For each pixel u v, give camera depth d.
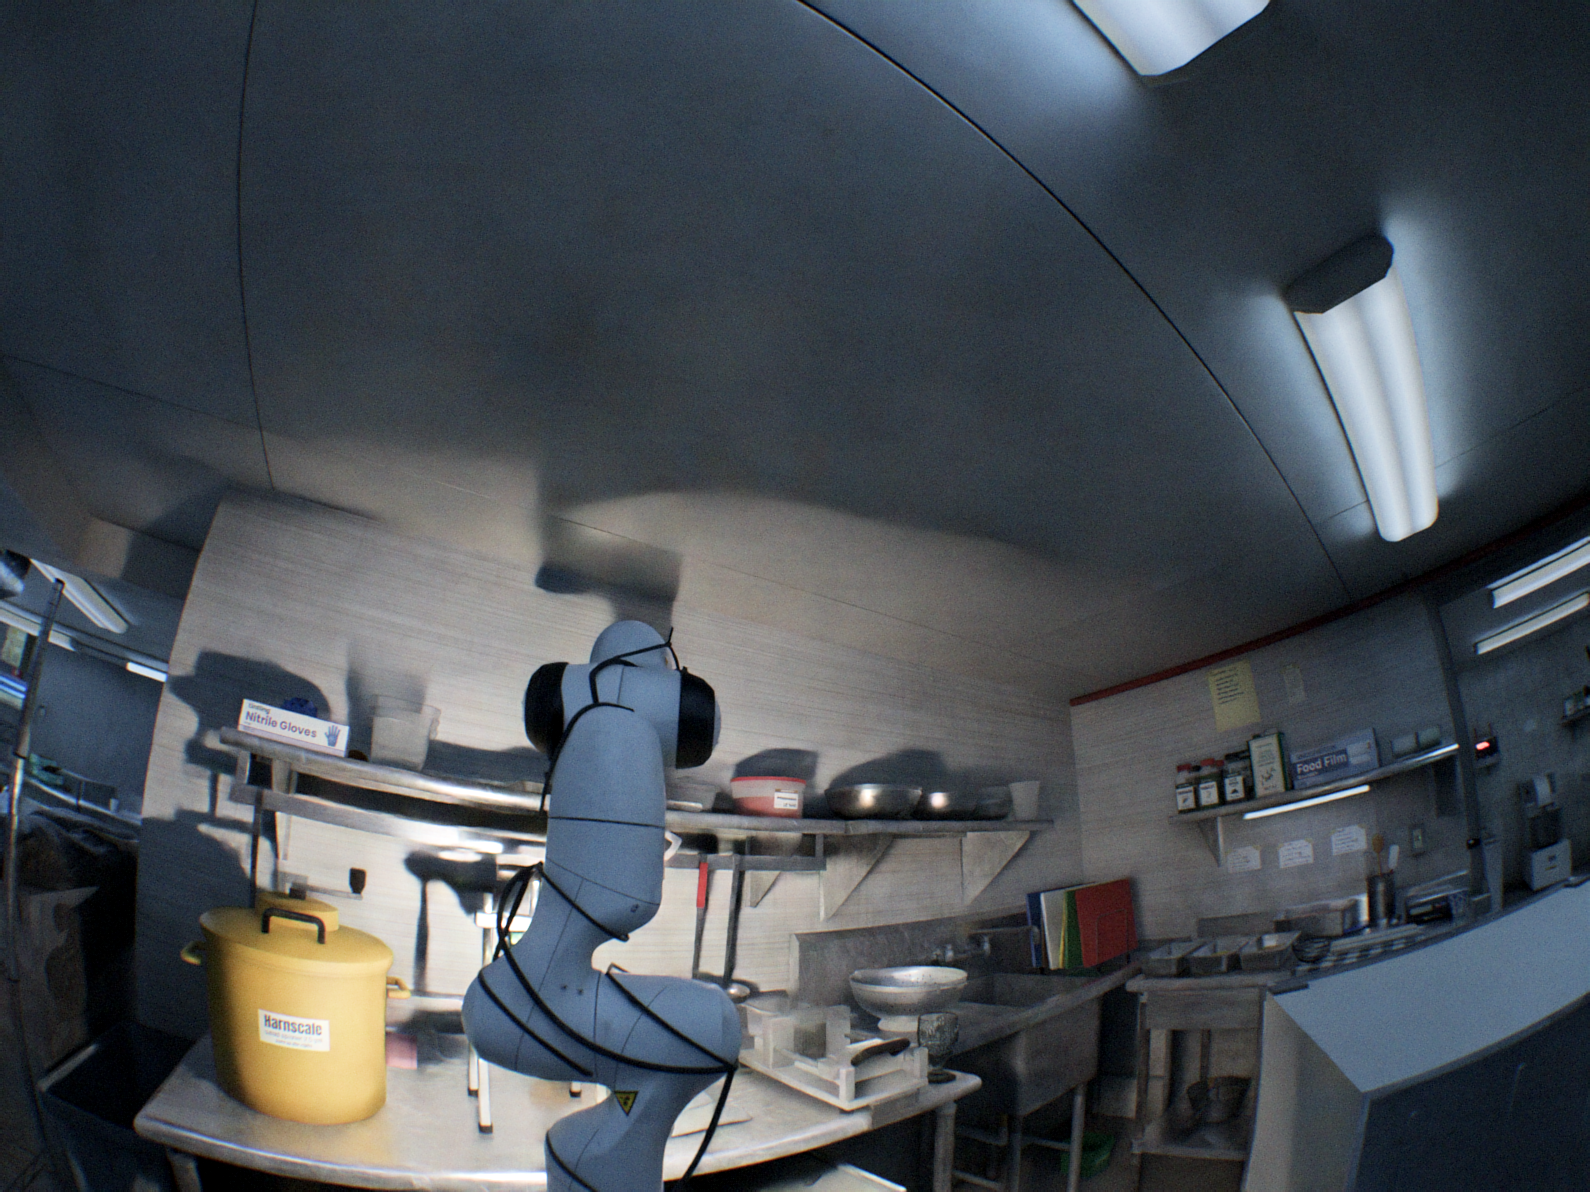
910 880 2.086
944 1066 1.629
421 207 0.677
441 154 0.609
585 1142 0.385
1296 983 0.822
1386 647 1.754
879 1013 1.488
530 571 1.686
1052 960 1.998
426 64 0.487
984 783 2.473
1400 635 1.708
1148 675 2.597
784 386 1.066
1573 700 2.560
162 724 0.957
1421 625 1.634
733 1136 0.796
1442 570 1.510
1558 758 2.594
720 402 1.103
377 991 0.712
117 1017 0.595
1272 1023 0.790
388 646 1.385
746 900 1.716
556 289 0.848
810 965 1.696
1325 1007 0.660
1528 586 1.834
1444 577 1.570
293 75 0.436
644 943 1.504
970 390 1.060
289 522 1.302
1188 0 0.358
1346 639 1.915
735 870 1.460
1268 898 1.906
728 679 1.949
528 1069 0.408
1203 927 2.082
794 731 2.025
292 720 0.986
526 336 0.931
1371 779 1.517
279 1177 0.487
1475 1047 0.285
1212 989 1.443
